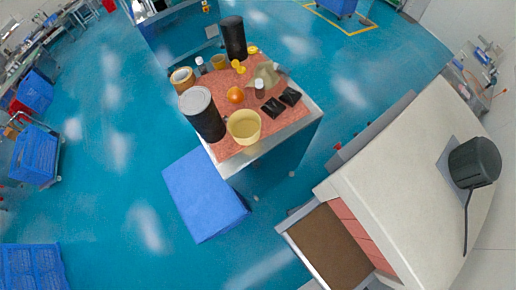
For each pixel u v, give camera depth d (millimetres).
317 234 680
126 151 1626
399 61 2199
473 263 357
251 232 1384
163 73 2033
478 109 992
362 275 607
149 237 1322
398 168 443
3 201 1181
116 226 1329
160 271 1213
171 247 1305
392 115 661
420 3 2505
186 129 1722
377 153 459
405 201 408
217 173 1223
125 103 1869
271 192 1508
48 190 1384
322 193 646
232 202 1152
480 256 350
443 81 593
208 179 1206
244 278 1238
